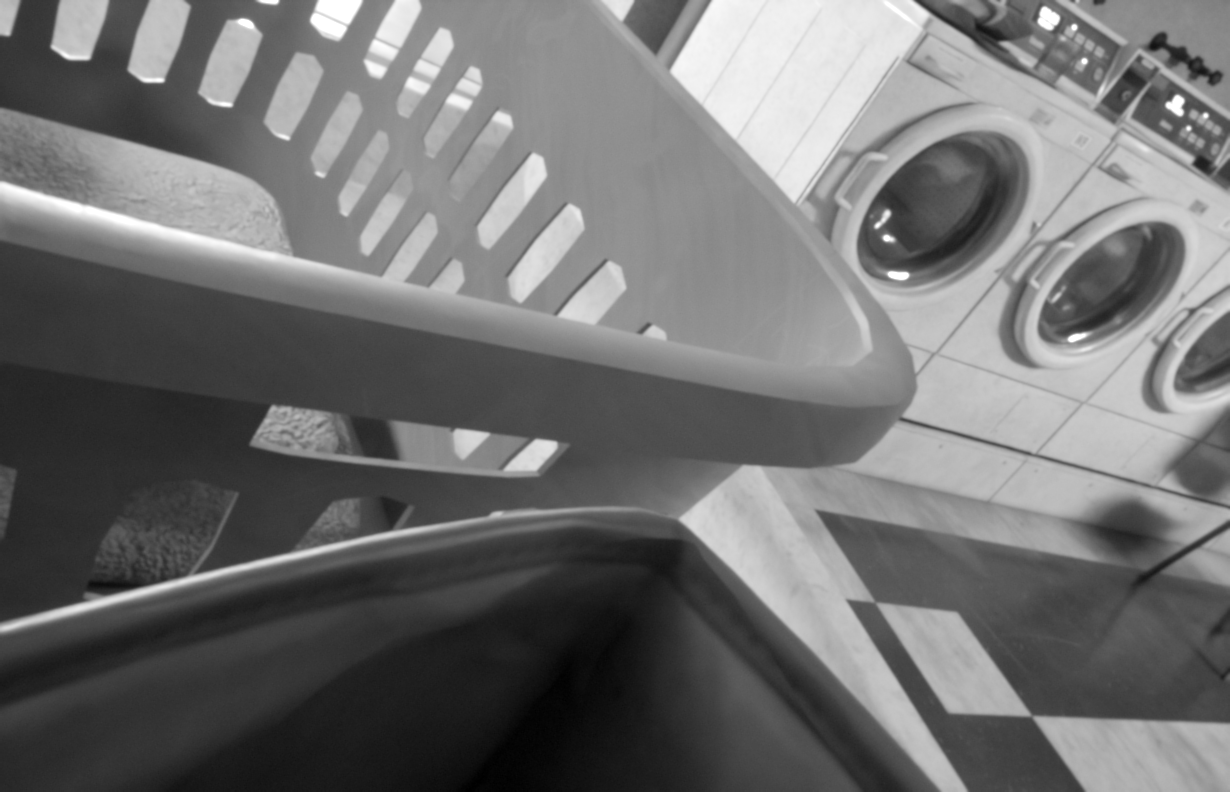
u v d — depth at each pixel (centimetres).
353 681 17.2
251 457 26.9
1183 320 310.4
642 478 34.1
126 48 70.7
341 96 73.8
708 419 29.1
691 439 29.4
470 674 19.7
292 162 75.7
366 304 22.5
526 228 58.0
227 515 28.5
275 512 29.0
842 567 259.8
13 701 12.0
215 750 15.7
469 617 17.9
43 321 19.3
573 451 31.4
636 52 55.7
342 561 14.8
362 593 15.6
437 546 16.1
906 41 217.3
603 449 31.9
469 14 67.4
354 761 19.3
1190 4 361.8
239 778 16.9
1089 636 301.4
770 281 45.1
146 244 19.9
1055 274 270.4
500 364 24.5
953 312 273.5
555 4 61.7
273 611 14.5
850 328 40.1
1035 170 244.2
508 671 20.3
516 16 64.0
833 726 18.7
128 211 53.3
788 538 64.5
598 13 58.8
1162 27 364.2
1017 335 284.2
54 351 19.8
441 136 93.8
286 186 75.8
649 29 300.2
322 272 22.5
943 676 244.4
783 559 62.9
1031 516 350.7
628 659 20.8
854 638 59.5
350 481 29.0
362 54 73.1
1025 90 233.9
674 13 299.7
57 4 67.5
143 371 20.7
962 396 298.5
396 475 29.5
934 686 239.1
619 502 34.9
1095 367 310.6
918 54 217.2
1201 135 349.8
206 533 47.4
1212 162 334.9
